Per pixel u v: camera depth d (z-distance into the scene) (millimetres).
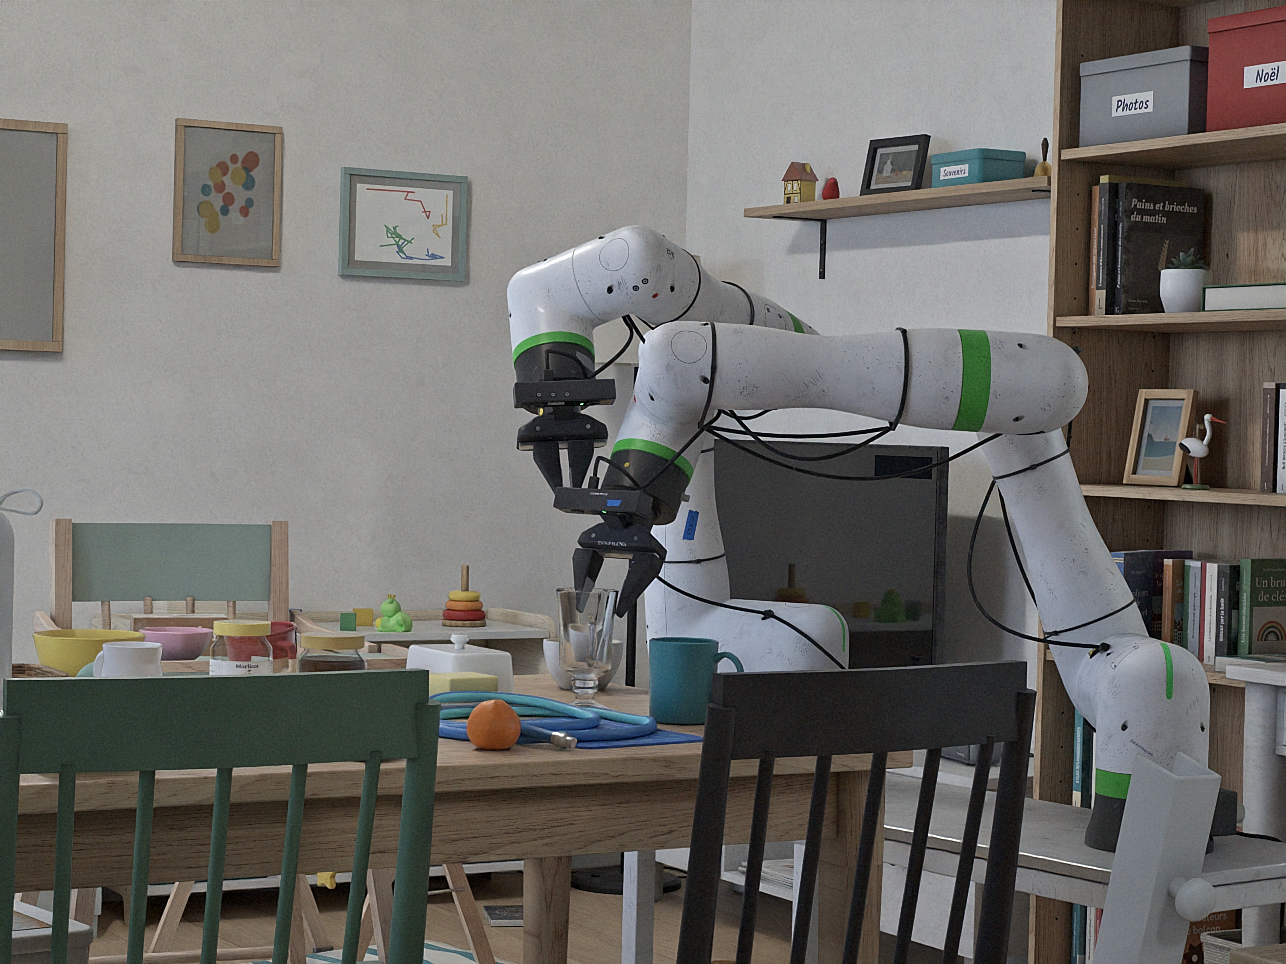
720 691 2330
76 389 5820
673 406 3159
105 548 4028
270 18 6021
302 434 6093
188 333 5946
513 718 2770
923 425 3177
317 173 6091
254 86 6007
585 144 6442
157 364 5912
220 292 5981
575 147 6428
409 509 6235
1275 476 4551
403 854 2306
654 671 3064
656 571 3169
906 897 2493
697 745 2862
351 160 6133
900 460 5400
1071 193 4856
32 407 5772
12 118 5729
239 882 5687
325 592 6134
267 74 6022
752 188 6326
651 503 3146
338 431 6138
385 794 2614
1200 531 4905
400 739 2283
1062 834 3309
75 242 5808
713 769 2323
